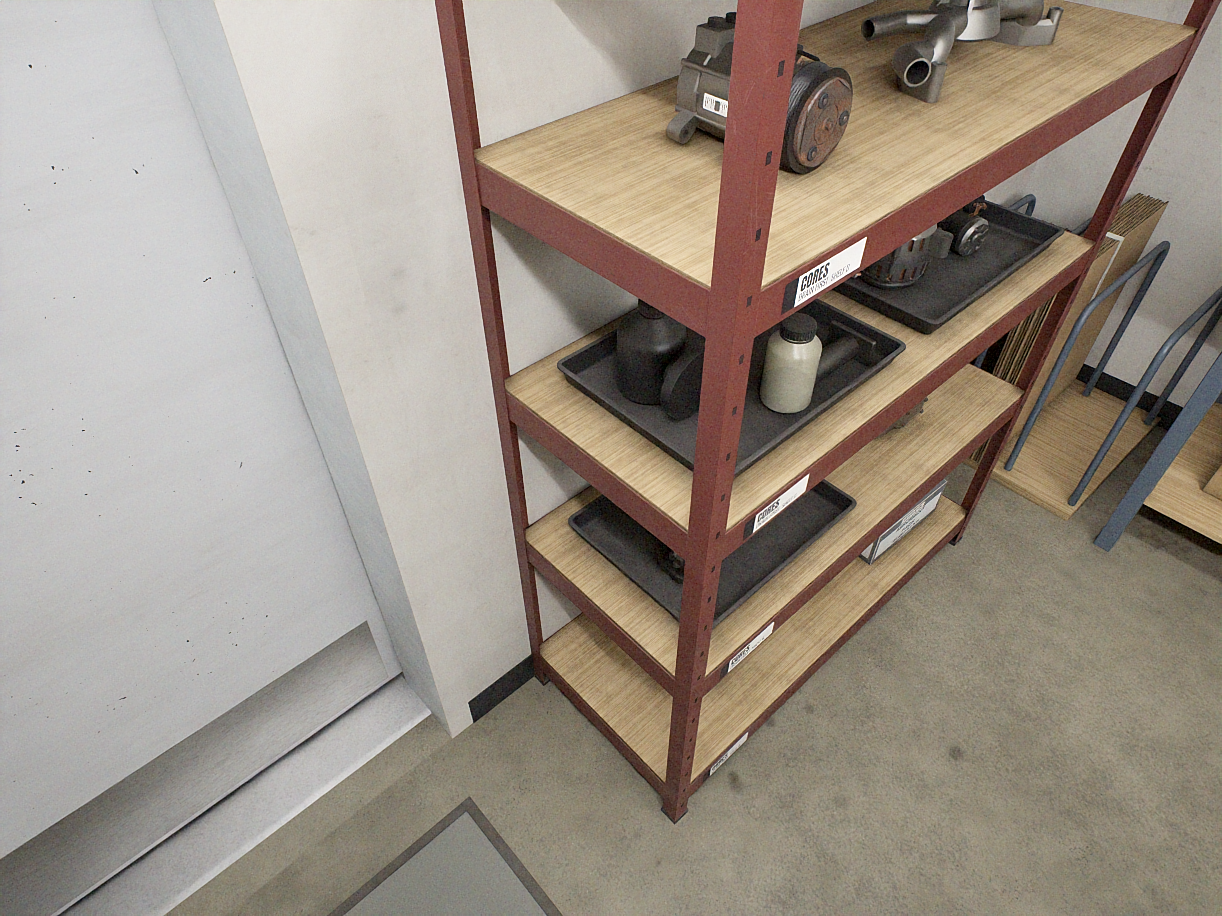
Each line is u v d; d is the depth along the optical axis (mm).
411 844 1761
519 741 1924
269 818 1799
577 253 997
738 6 655
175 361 1213
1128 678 2036
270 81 882
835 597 2067
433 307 1198
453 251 1169
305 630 1717
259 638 1637
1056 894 1687
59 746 1442
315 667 1802
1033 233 1679
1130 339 2625
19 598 1245
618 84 1219
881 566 2137
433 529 1469
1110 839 1764
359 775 1870
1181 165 2298
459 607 1659
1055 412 2694
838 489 1681
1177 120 2255
